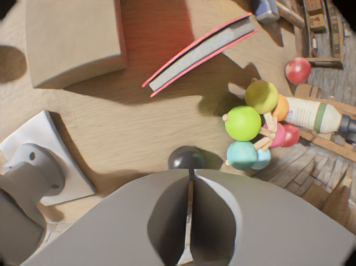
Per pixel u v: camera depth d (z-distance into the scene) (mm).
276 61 172
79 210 178
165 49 122
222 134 200
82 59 67
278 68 181
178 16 106
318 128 131
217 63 147
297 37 1045
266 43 150
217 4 105
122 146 157
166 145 177
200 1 99
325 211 82
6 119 75
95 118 131
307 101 148
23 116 89
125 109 140
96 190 172
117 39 69
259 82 140
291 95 229
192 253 61
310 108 139
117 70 118
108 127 141
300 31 1002
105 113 133
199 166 165
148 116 152
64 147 124
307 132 406
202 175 57
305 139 421
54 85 78
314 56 1074
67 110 115
